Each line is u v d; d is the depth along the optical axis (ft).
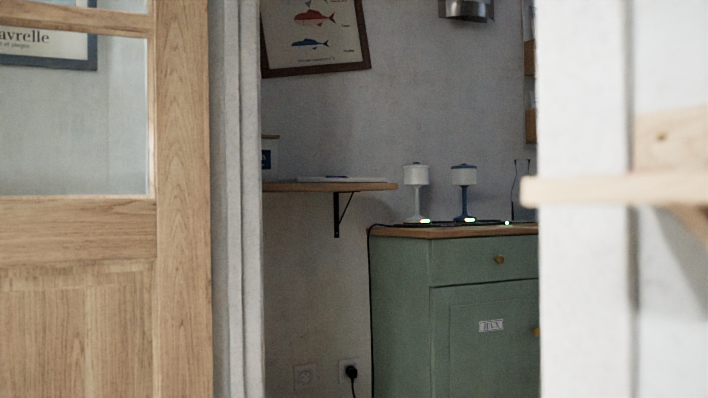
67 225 4.393
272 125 7.513
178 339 4.725
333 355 7.835
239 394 5.049
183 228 4.752
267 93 7.490
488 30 8.986
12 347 4.243
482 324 7.172
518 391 7.408
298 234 7.646
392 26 8.273
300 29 7.649
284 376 7.542
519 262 7.451
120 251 4.549
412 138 8.390
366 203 8.068
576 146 1.857
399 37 8.319
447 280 6.986
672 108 1.598
